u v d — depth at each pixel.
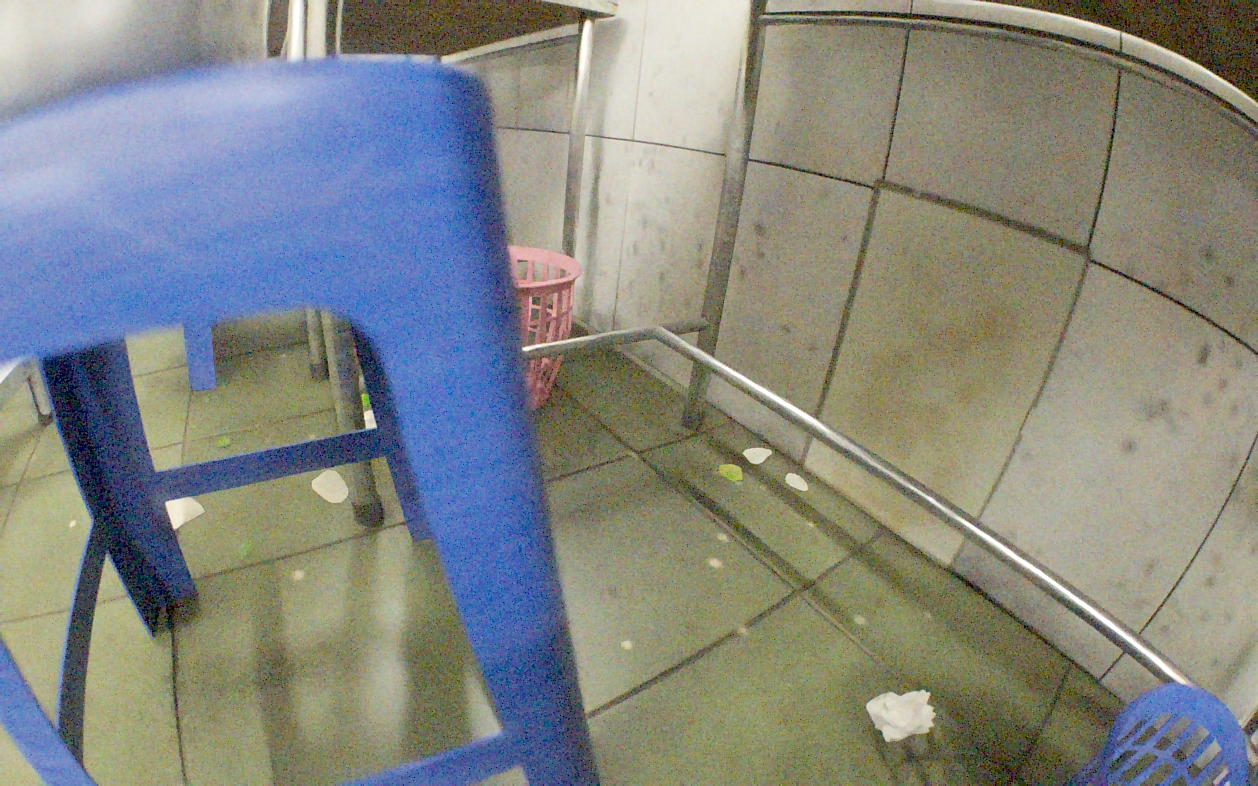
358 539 0.553
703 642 0.480
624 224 0.993
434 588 0.509
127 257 0.099
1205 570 0.291
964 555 0.552
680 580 0.550
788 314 0.721
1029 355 0.453
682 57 0.761
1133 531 0.371
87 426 0.297
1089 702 0.380
